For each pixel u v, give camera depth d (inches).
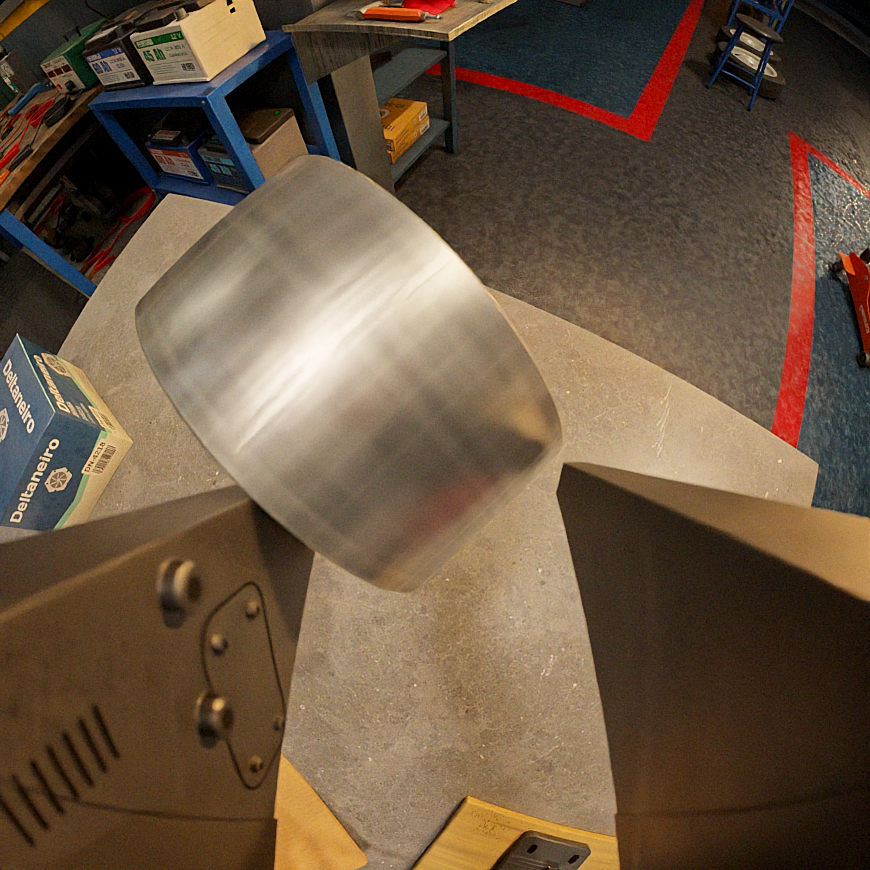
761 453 14.03
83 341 17.05
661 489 2.27
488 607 13.39
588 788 11.44
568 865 9.88
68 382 13.81
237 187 35.77
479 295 2.55
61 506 12.92
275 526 2.77
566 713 12.31
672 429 14.47
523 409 2.96
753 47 69.59
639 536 2.15
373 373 2.48
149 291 2.88
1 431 10.91
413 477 2.76
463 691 12.72
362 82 32.30
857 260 48.61
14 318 61.95
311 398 2.42
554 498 14.14
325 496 2.56
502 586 13.53
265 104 34.78
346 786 11.90
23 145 24.89
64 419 11.40
